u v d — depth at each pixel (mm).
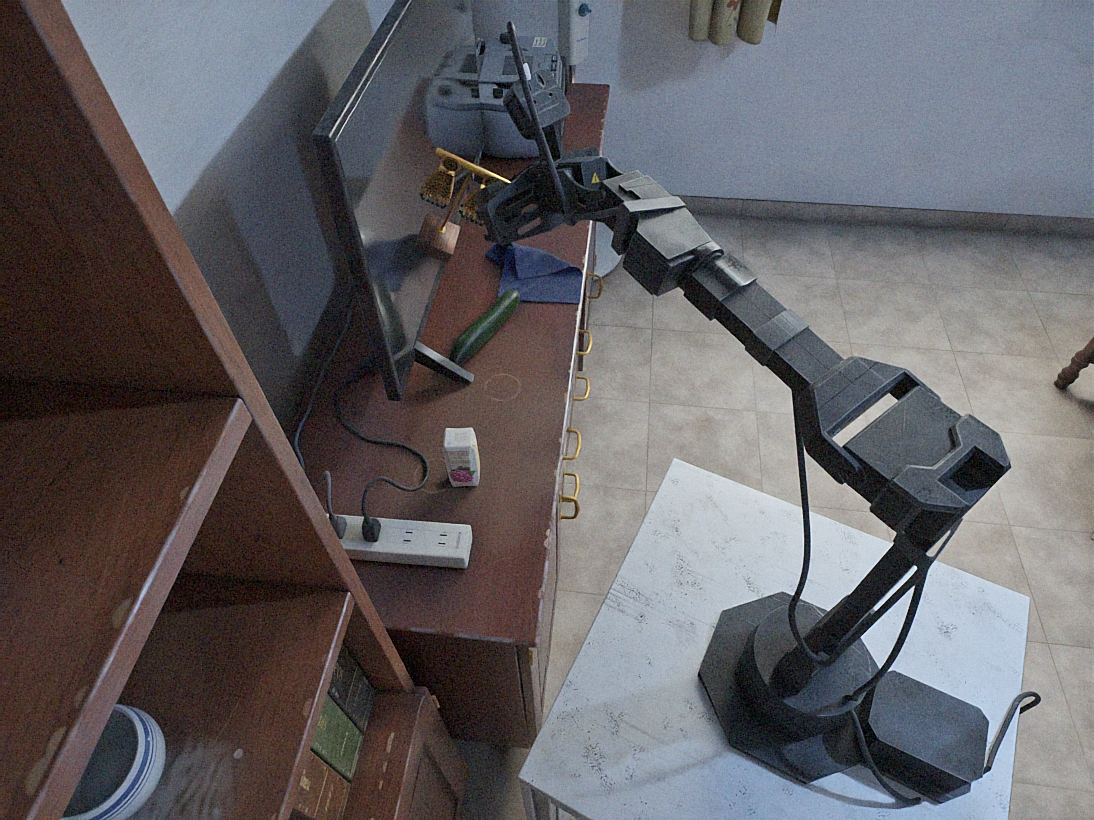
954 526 519
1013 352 2117
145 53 783
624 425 1979
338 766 792
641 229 569
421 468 1059
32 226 346
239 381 432
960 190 2382
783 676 739
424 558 939
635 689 822
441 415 1122
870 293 2292
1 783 303
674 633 863
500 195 663
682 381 2076
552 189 668
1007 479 1840
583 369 2114
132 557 370
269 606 658
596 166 639
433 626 906
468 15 1269
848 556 921
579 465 1899
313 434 1104
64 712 321
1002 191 2366
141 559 369
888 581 563
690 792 754
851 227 2507
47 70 278
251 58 1000
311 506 557
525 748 1461
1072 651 1558
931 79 2114
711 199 2522
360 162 817
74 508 390
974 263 2372
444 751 1103
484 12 2126
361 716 861
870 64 2102
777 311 555
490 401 1137
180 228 872
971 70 2079
